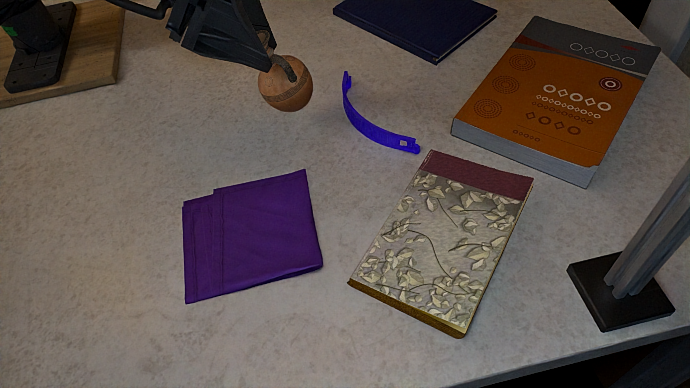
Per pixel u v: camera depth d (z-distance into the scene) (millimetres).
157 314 438
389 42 643
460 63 602
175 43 698
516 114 503
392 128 547
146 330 430
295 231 471
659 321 385
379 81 598
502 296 412
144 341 424
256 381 392
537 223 452
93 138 593
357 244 460
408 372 383
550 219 453
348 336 406
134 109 618
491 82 534
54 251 494
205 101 612
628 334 382
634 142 497
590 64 536
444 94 571
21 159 584
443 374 379
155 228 498
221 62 658
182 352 414
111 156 570
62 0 812
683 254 417
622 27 609
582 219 449
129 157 565
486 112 509
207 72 648
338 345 402
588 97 506
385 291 405
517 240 443
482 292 396
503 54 603
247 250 464
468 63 600
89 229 507
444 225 437
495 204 441
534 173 487
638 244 343
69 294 461
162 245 484
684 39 692
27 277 478
